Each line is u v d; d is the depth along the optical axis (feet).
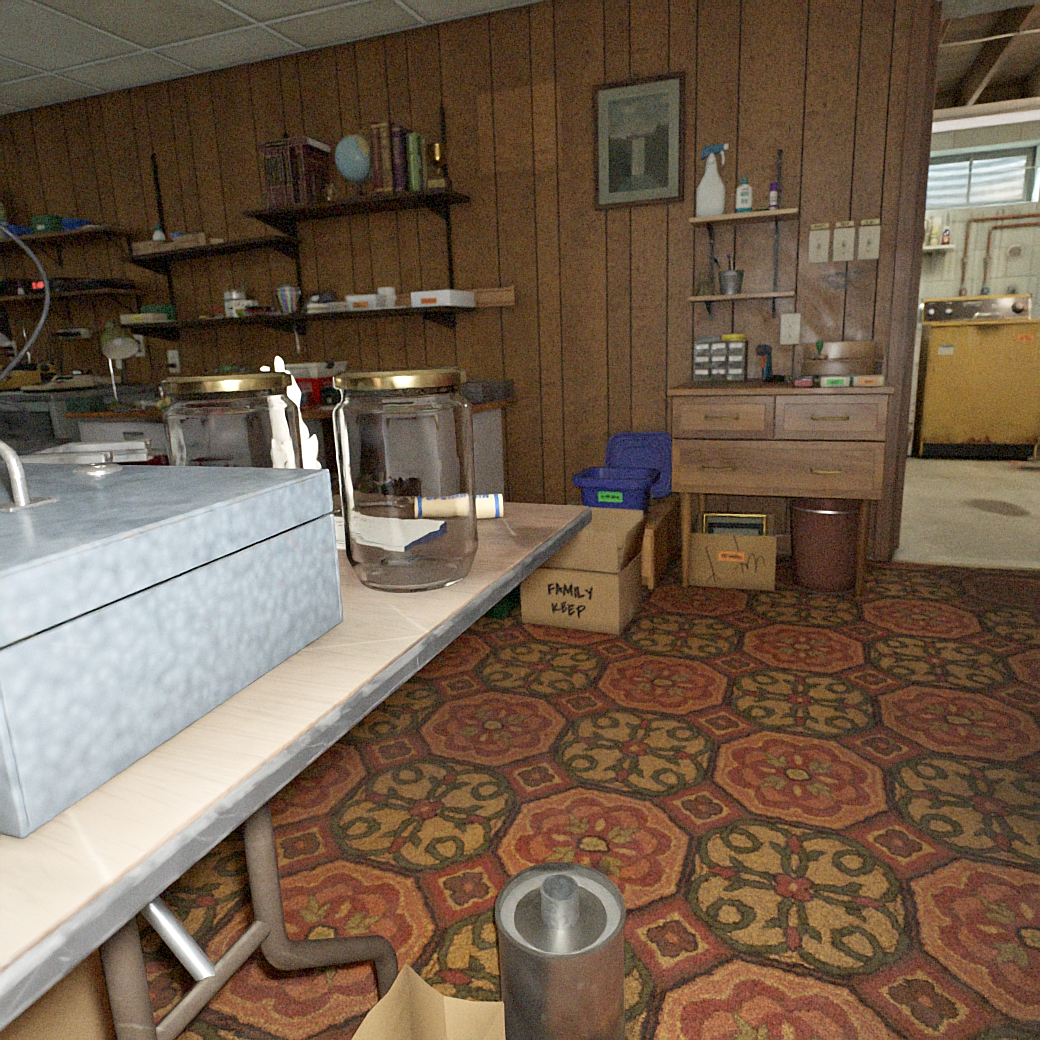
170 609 0.989
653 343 10.054
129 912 0.755
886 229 8.795
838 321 9.193
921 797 4.753
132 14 9.560
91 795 0.888
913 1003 3.308
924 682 6.286
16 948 0.661
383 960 2.761
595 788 4.977
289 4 9.448
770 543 8.536
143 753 0.953
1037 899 3.877
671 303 9.855
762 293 8.845
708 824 4.568
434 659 7.113
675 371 10.032
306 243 11.615
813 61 8.685
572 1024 2.945
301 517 1.263
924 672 6.468
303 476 1.271
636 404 10.320
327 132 11.075
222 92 11.556
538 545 1.904
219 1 9.280
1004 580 8.706
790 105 8.866
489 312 10.791
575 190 9.976
